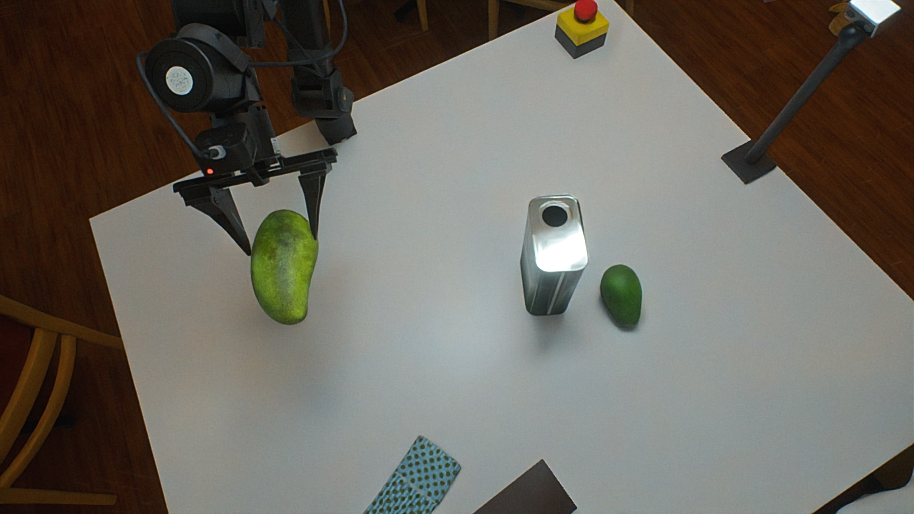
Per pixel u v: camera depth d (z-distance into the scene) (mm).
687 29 2185
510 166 869
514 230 819
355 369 737
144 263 821
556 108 915
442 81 952
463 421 701
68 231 1900
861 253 778
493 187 853
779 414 689
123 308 791
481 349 741
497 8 1970
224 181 546
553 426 694
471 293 777
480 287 781
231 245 828
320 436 701
